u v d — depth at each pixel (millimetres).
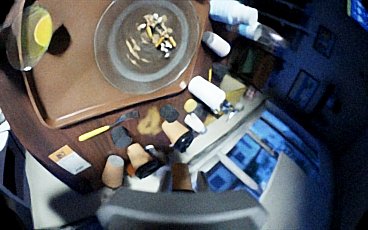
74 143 242
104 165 376
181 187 311
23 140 103
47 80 126
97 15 136
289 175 687
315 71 1193
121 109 309
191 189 321
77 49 148
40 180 292
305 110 1499
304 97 1454
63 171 240
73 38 130
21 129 95
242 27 323
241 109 1170
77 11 104
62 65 140
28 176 236
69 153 238
